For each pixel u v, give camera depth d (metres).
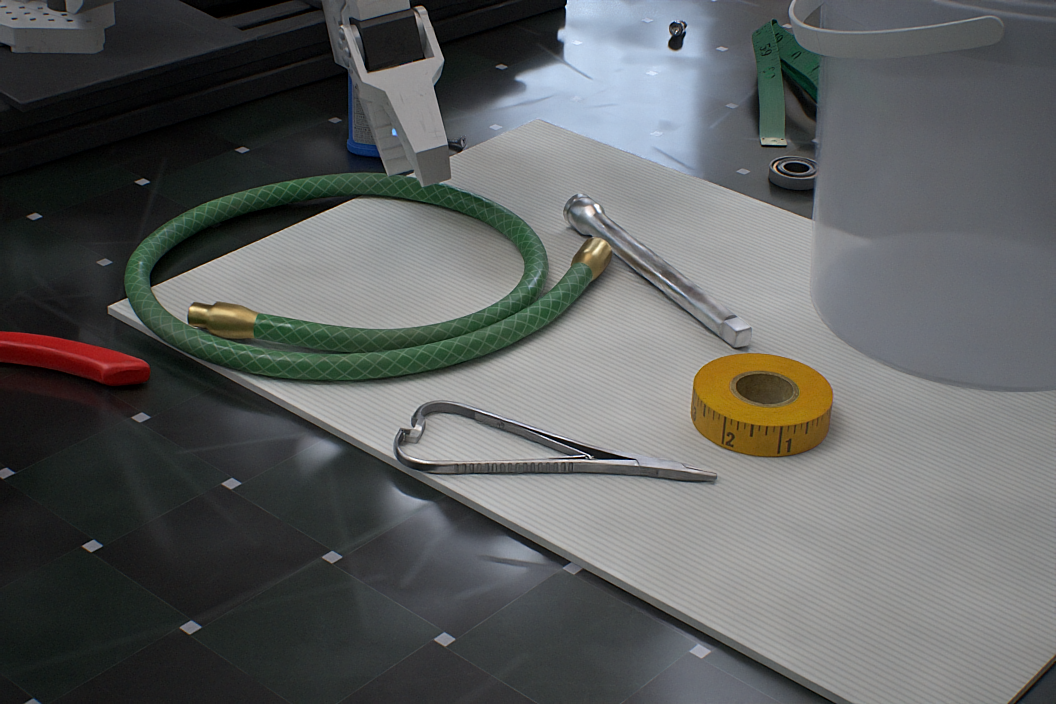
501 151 1.099
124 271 0.967
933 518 0.791
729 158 1.111
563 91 1.191
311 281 0.955
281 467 0.817
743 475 0.815
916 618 0.732
